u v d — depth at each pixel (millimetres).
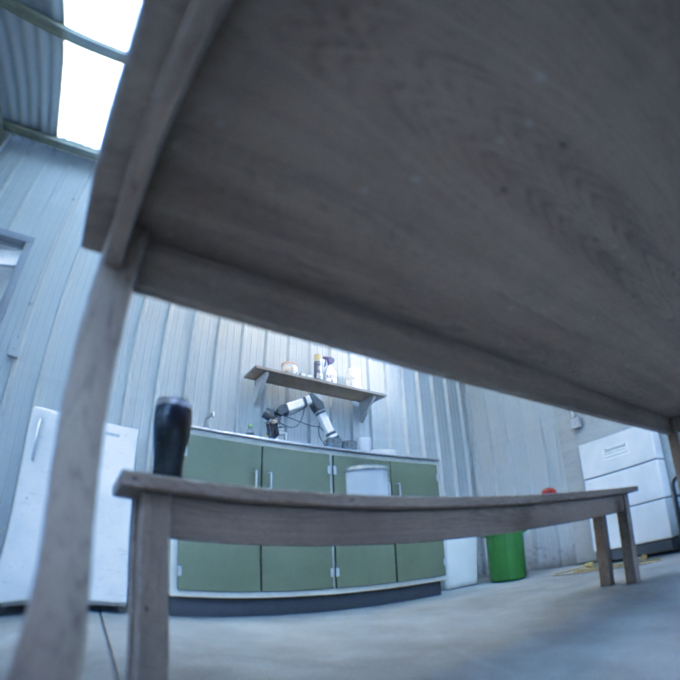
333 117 415
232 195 503
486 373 901
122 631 1128
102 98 2316
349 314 731
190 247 582
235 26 311
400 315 779
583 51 332
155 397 2507
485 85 380
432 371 808
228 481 1926
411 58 355
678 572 1502
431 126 428
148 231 534
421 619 1600
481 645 1037
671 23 299
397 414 3701
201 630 1312
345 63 358
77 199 2641
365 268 651
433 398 4032
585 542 2796
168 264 561
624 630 896
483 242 605
